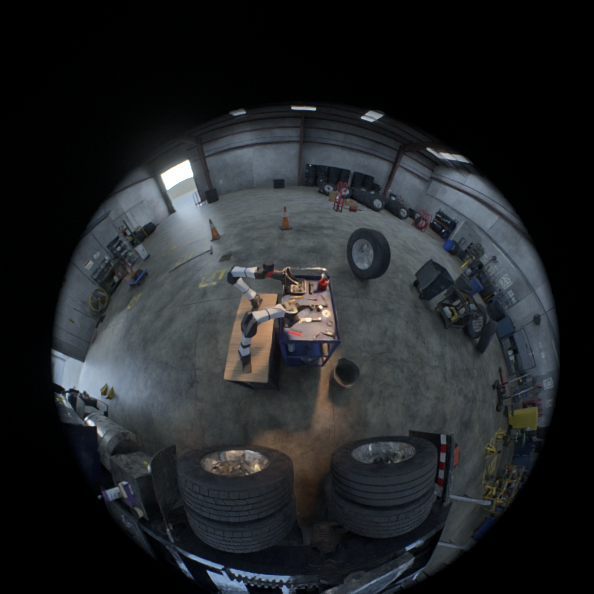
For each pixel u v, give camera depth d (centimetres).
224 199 579.8
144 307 204.9
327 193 566.0
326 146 370.1
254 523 46.0
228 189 687.5
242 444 132.3
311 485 131.9
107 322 183.0
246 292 98.5
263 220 346.8
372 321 216.6
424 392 180.5
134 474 36.7
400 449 103.7
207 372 171.2
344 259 272.7
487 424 156.0
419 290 254.4
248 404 162.6
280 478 70.7
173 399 151.9
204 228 345.3
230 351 103.8
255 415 158.8
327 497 125.8
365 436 156.9
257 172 589.6
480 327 202.2
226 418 153.7
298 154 456.4
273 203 446.6
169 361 170.2
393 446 112.5
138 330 183.5
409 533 37.2
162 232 412.8
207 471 61.0
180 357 174.4
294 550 43.4
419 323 227.6
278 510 62.2
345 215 413.2
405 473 54.7
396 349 202.5
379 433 158.5
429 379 188.7
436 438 92.4
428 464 54.2
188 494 40.9
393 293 247.8
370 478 62.2
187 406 151.9
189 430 140.9
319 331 109.1
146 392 147.0
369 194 479.1
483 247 328.6
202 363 174.8
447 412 169.2
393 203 531.4
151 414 136.8
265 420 157.8
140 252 243.4
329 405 169.0
